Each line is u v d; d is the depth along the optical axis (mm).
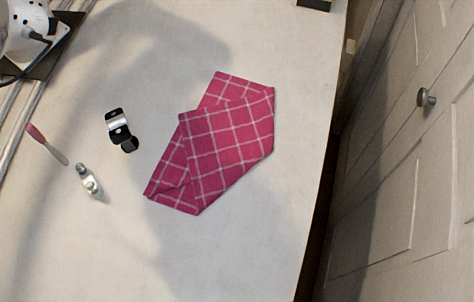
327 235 1379
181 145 600
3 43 270
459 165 448
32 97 622
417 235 529
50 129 618
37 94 638
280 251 541
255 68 659
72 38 698
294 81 649
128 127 526
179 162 589
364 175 997
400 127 742
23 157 598
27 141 610
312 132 612
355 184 1090
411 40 753
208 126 613
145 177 584
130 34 695
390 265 637
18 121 603
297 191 575
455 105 491
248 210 564
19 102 642
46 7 606
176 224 556
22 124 613
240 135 605
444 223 443
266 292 518
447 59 523
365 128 1123
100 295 513
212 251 541
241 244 545
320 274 1312
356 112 1316
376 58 1100
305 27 697
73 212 561
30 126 457
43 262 529
